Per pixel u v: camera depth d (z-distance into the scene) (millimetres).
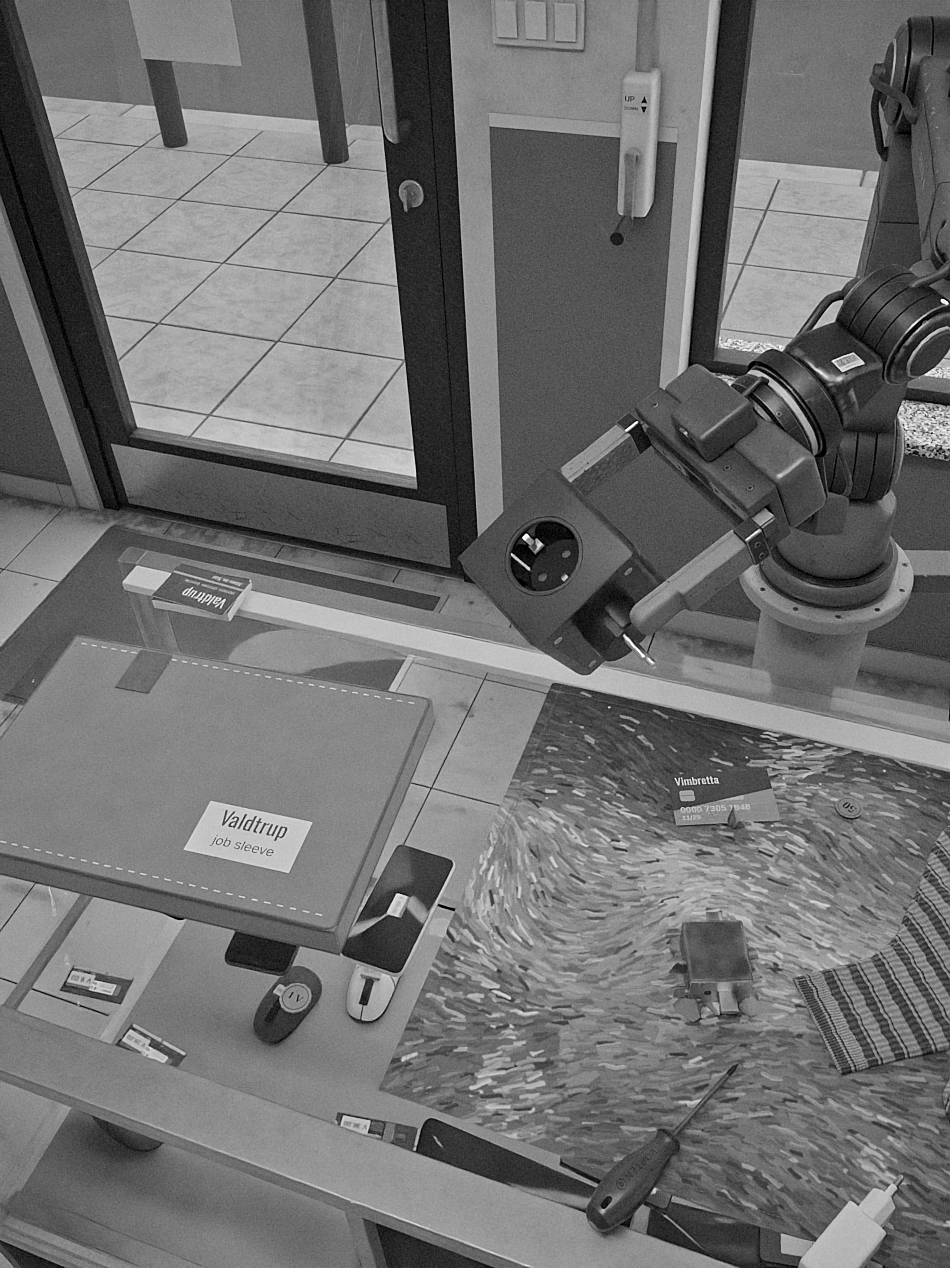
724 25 1767
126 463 2778
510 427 2288
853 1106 787
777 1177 756
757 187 4071
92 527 2852
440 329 2218
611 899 913
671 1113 790
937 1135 770
